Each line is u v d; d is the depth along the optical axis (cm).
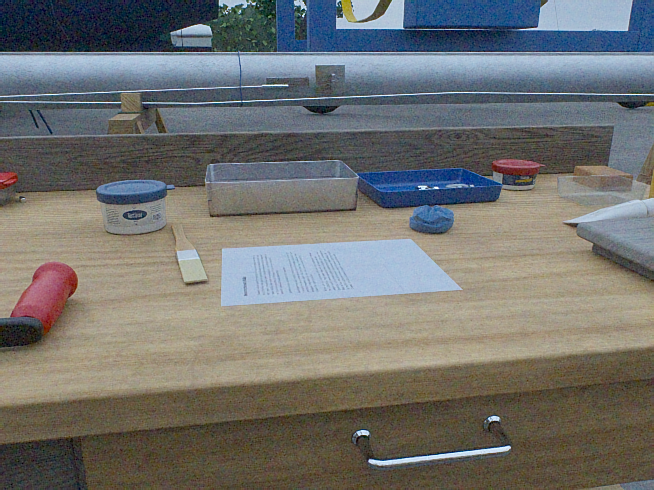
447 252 70.5
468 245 73.2
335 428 47.5
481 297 57.3
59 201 95.8
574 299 56.8
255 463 47.3
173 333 49.8
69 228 80.6
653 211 80.7
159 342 48.2
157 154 103.8
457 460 45.5
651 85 290.9
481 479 52.0
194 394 41.9
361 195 99.9
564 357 46.5
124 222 76.5
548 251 70.9
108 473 45.2
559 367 46.8
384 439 48.7
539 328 50.7
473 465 51.3
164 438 45.1
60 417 40.7
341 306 55.2
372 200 96.3
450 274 63.4
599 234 66.4
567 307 54.9
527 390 47.0
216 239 75.7
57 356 46.0
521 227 80.9
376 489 50.3
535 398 50.0
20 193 101.5
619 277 62.5
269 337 49.1
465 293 58.2
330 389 43.8
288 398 43.4
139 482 46.0
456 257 68.8
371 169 111.4
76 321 52.1
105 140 101.5
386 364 44.7
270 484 48.2
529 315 53.2
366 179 104.6
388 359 45.5
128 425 41.8
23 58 241.9
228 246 72.8
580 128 116.0
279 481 48.3
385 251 70.8
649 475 55.4
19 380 42.6
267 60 257.9
